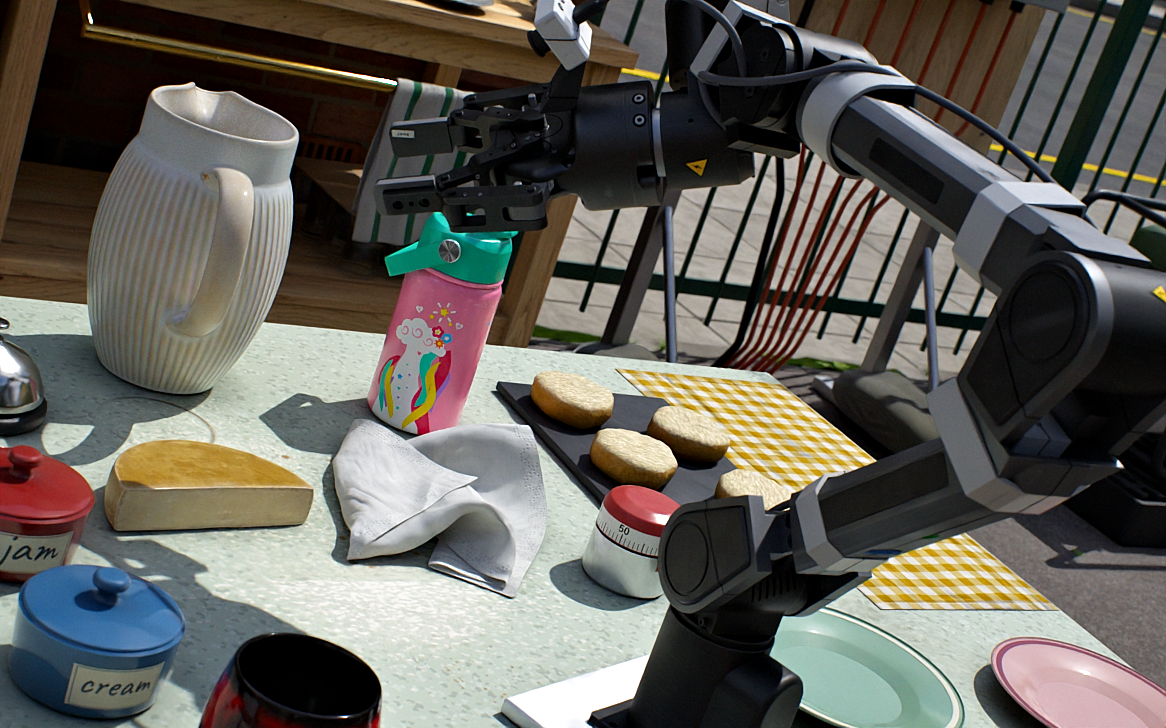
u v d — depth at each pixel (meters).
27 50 2.626
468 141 1.189
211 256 1.235
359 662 0.927
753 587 1.048
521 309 3.260
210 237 1.289
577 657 1.196
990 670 1.384
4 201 2.708
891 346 4.237
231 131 1.376
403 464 1.325
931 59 3.811
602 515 1.298
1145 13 4.548
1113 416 0.904
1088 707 1.367
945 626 1.430
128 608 0.980
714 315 4.659
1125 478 4.174
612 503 1.292
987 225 0.910
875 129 0.986
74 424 1.264
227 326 1.326
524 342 3.296
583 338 4.170
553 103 1.119
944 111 3.969
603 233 5.011
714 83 1.109
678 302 4.667
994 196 0.912
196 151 1.278
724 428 1.667
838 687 1.265
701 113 1.114
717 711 1.071
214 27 3.355
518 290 3.253
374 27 2.893
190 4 2.729
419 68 3.597
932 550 1.562
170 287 1.295
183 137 1.277
